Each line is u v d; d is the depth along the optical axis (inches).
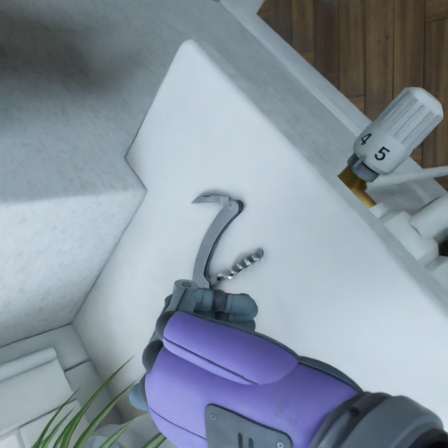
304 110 34.47
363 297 10.88
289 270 12.26
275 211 12.31
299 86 38.89
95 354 20.19
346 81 43.39
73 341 20.83
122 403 19.19
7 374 17.10
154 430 12.38
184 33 31.98
